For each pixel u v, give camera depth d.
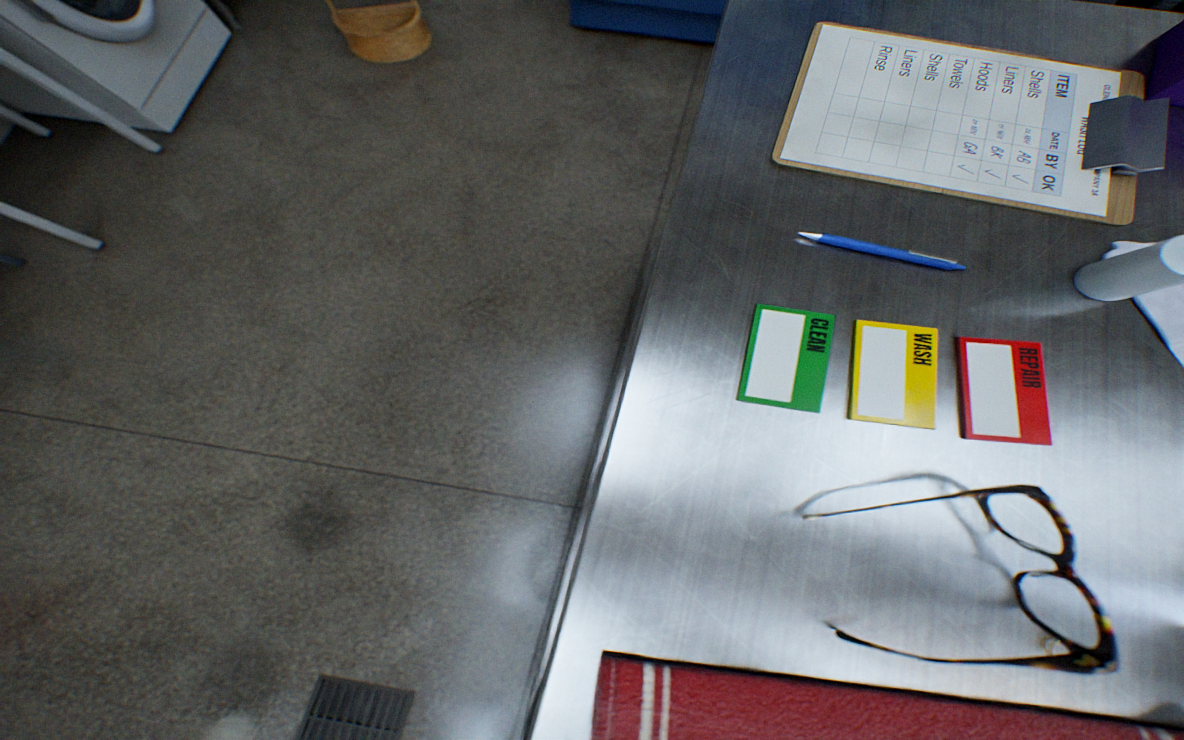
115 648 1.072
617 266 1.320
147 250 1.336
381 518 1.145
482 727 1.030
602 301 1.292
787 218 0.360
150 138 1.436
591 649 0.283
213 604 1.096
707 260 0.351
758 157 0.374
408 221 1.359
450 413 1.212
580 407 1.215
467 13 1.563
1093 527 0.301
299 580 1.109
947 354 0.331
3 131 1.428
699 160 0.374
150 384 1.234
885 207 0.362
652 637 0.285
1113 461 0.312
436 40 1.533
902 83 0.387
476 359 1.250
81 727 1.032
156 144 1.400
